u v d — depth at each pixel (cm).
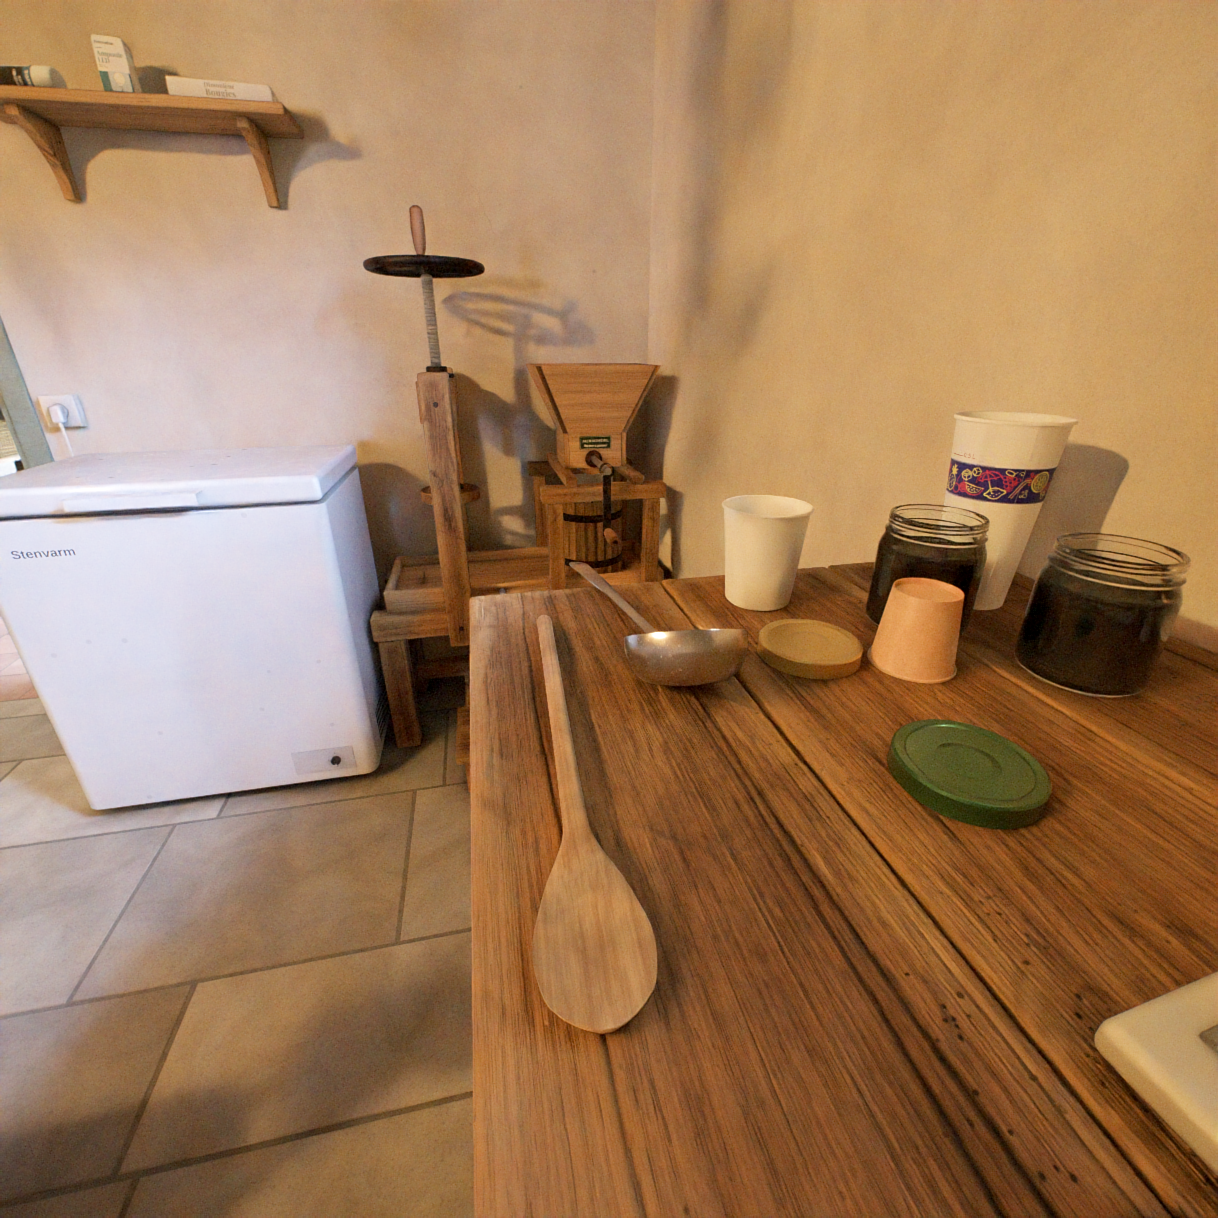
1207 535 46.1
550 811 30.2
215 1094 92.9
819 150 90.5
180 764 145.0
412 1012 104.8
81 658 129.8
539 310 175.8
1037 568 61.0
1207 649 46.8
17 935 118.1
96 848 139.1
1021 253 59.4
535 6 147.7
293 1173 84.0
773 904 25.1
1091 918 24.4
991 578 51.8
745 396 123.0
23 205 141.4
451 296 169.3
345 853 138.1
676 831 29.0
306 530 129.6
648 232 173.8
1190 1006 19.3
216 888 128.9
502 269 169.4
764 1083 19.0
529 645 47.1
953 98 65.6
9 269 145.5
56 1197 81.2
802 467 103.8
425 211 159.8
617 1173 16.9
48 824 146.1
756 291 114.3
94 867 134.0
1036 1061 19.5
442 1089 93.8
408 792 157.1
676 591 57.5
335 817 148.7
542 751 34.7
